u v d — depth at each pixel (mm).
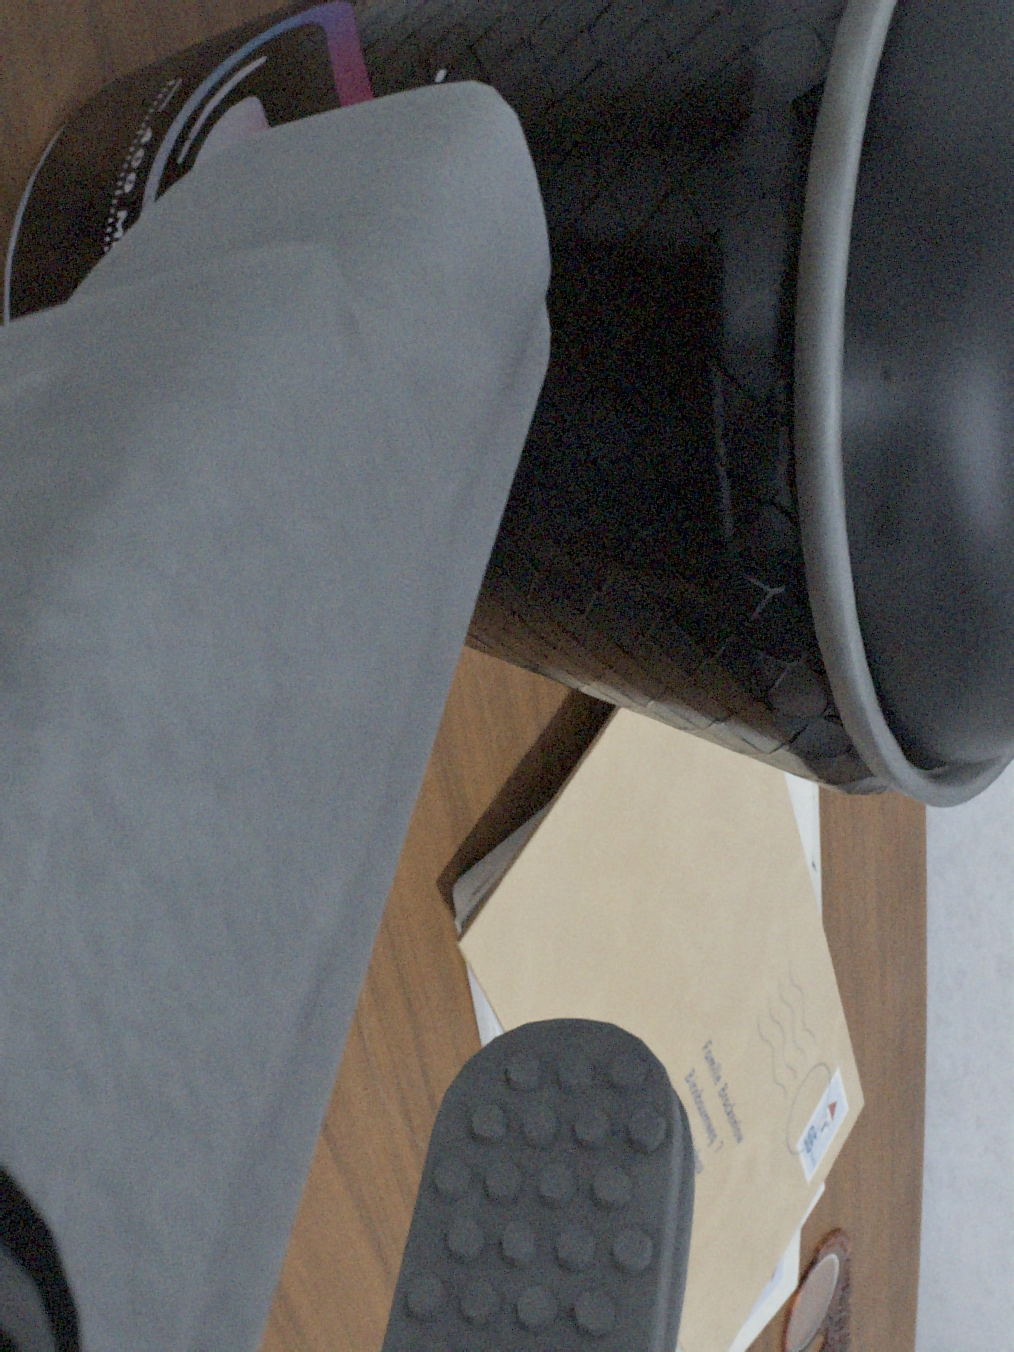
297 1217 258
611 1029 92
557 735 292
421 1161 285
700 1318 374
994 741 86
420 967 273
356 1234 273
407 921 267
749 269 71
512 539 95
